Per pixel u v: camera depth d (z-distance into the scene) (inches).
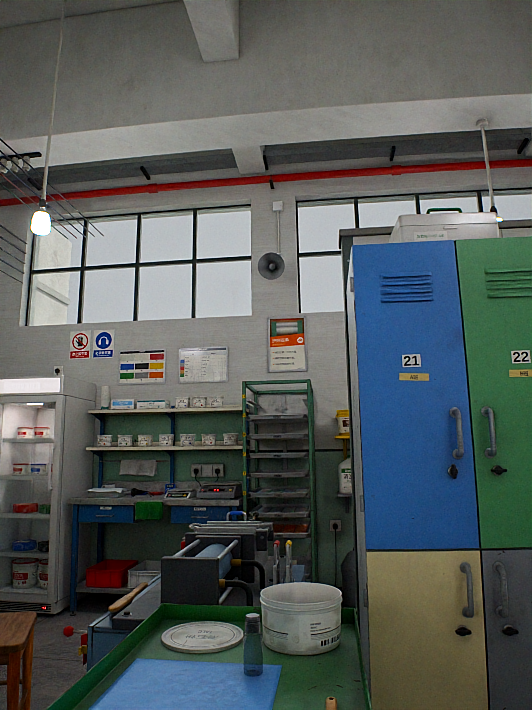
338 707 29.91
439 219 60.54
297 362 170.92
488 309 55.63
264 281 177.96
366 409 55.26
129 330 180.78
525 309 55.12
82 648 52.08
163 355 177.24
